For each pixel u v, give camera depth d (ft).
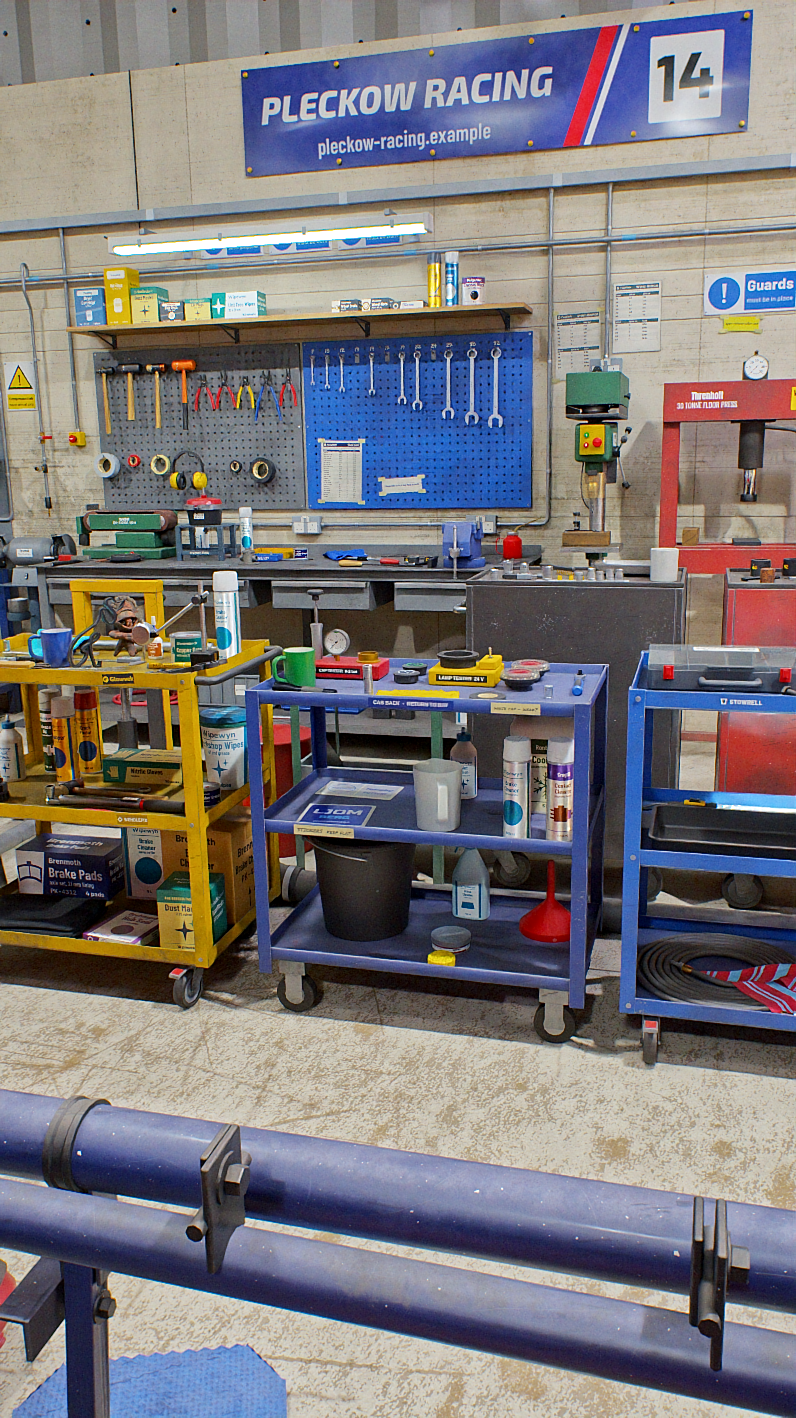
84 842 10.722
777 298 15.642
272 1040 8.743
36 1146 2.631
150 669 9.369
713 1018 8.040
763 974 8.608
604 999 9.295
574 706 7.802
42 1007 9.344
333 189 16.961
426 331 17.068
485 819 8.889
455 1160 2.466
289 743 12.389
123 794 9.599
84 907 10.019
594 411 14.946
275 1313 5.951
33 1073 8.336
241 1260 2.243
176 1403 5.312
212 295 17.078
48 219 18.115
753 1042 8.576
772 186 15.362
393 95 16.366
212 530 18.779
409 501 17.666
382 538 18.012
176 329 17.697
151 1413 5.261
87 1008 9.312
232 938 9.541
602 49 15.492
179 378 18.230
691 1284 2.018
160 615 13.251
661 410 16.413
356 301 16.626
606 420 16.654
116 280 17.506
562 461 16.964
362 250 17.053
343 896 9.130
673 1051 8.470
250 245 17.476
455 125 16.238
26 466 19.440
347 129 16.649
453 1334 2.110
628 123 15.620
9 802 9.662
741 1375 1.963
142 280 18.106
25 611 18.563
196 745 8.668
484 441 17.133
